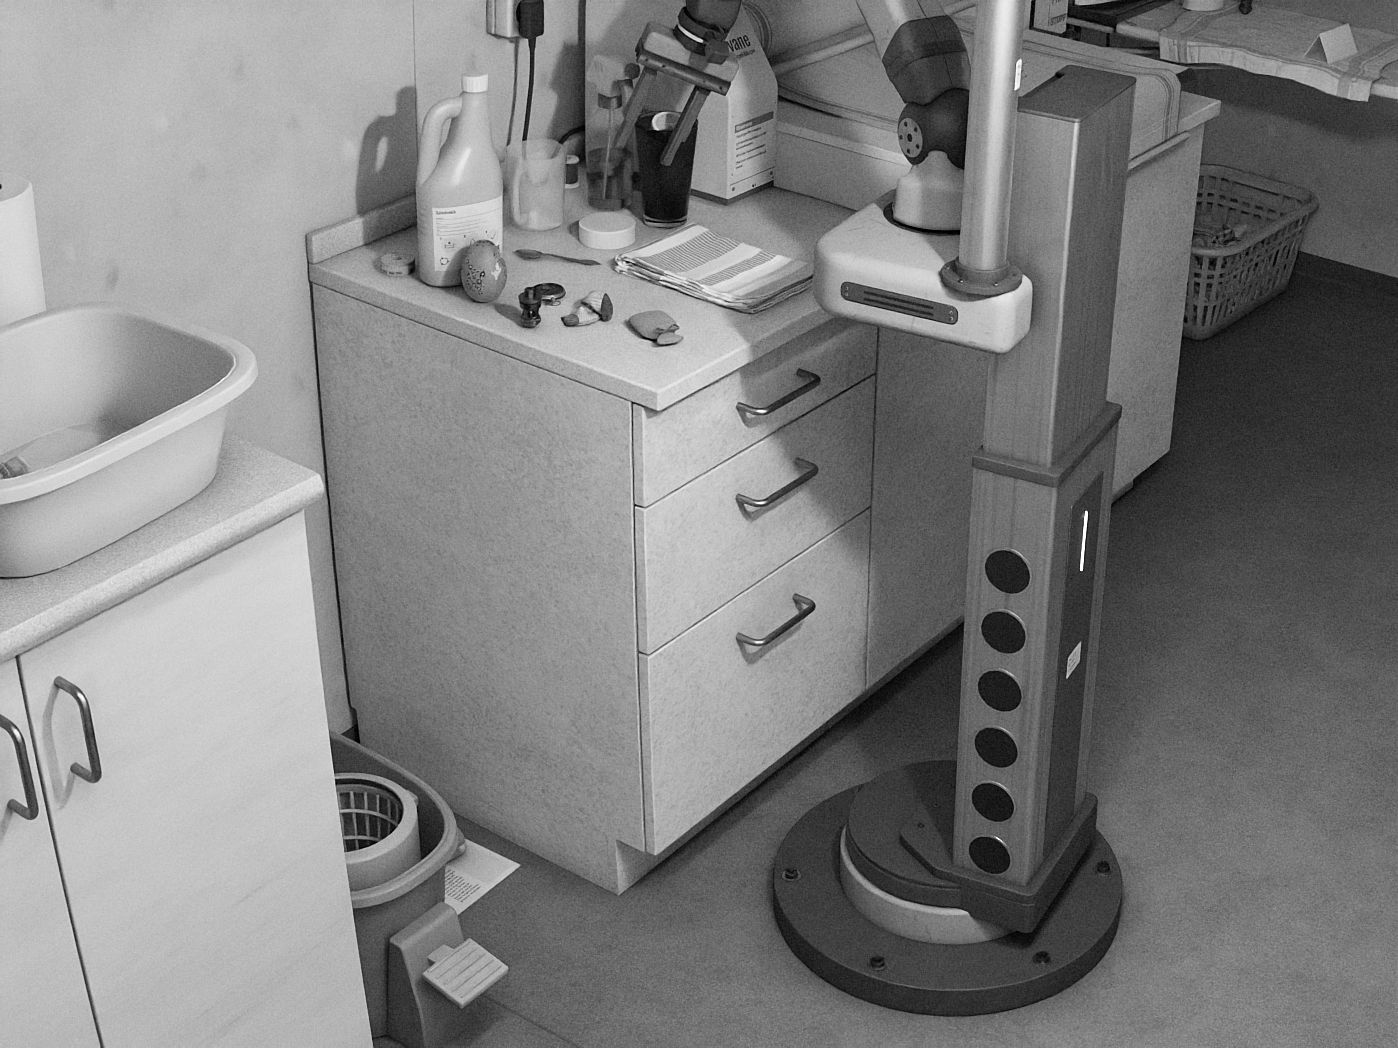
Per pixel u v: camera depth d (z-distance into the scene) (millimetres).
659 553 2536
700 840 2893
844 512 2925
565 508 2547
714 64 2708
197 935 1946
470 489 2617
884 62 2409
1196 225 4893
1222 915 2888
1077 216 2335
